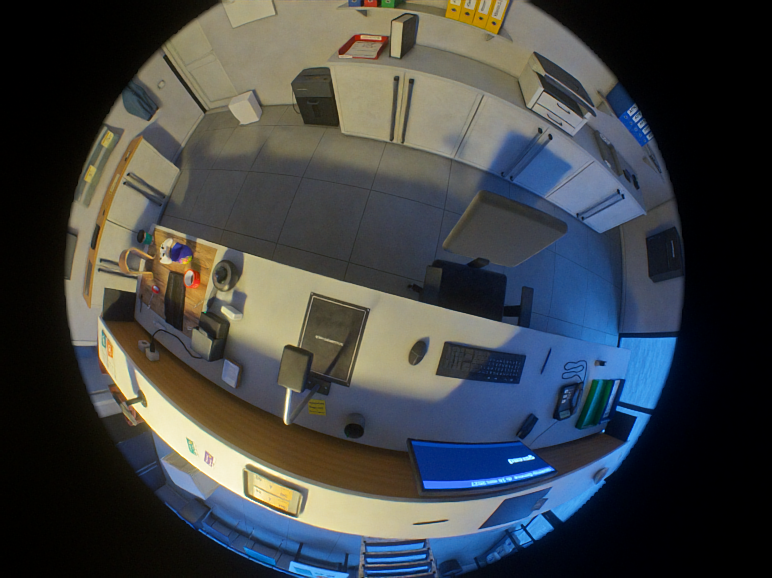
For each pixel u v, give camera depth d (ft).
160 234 3.278
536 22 1.381
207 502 4.070
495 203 2.249
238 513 4.130
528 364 2.907
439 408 2.846
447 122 4.540
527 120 3.392
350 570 3.350
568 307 5.429
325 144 6.200
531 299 3.270
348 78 3.822
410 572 2.017
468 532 1.409
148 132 4.105
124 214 3.889
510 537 3.104
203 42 2.824
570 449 2.325
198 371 2.899
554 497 1.389
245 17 2.249
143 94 2.621
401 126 5.159
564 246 5.719
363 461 2.422
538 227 2.338
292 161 6.126
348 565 3.570
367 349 2.987
